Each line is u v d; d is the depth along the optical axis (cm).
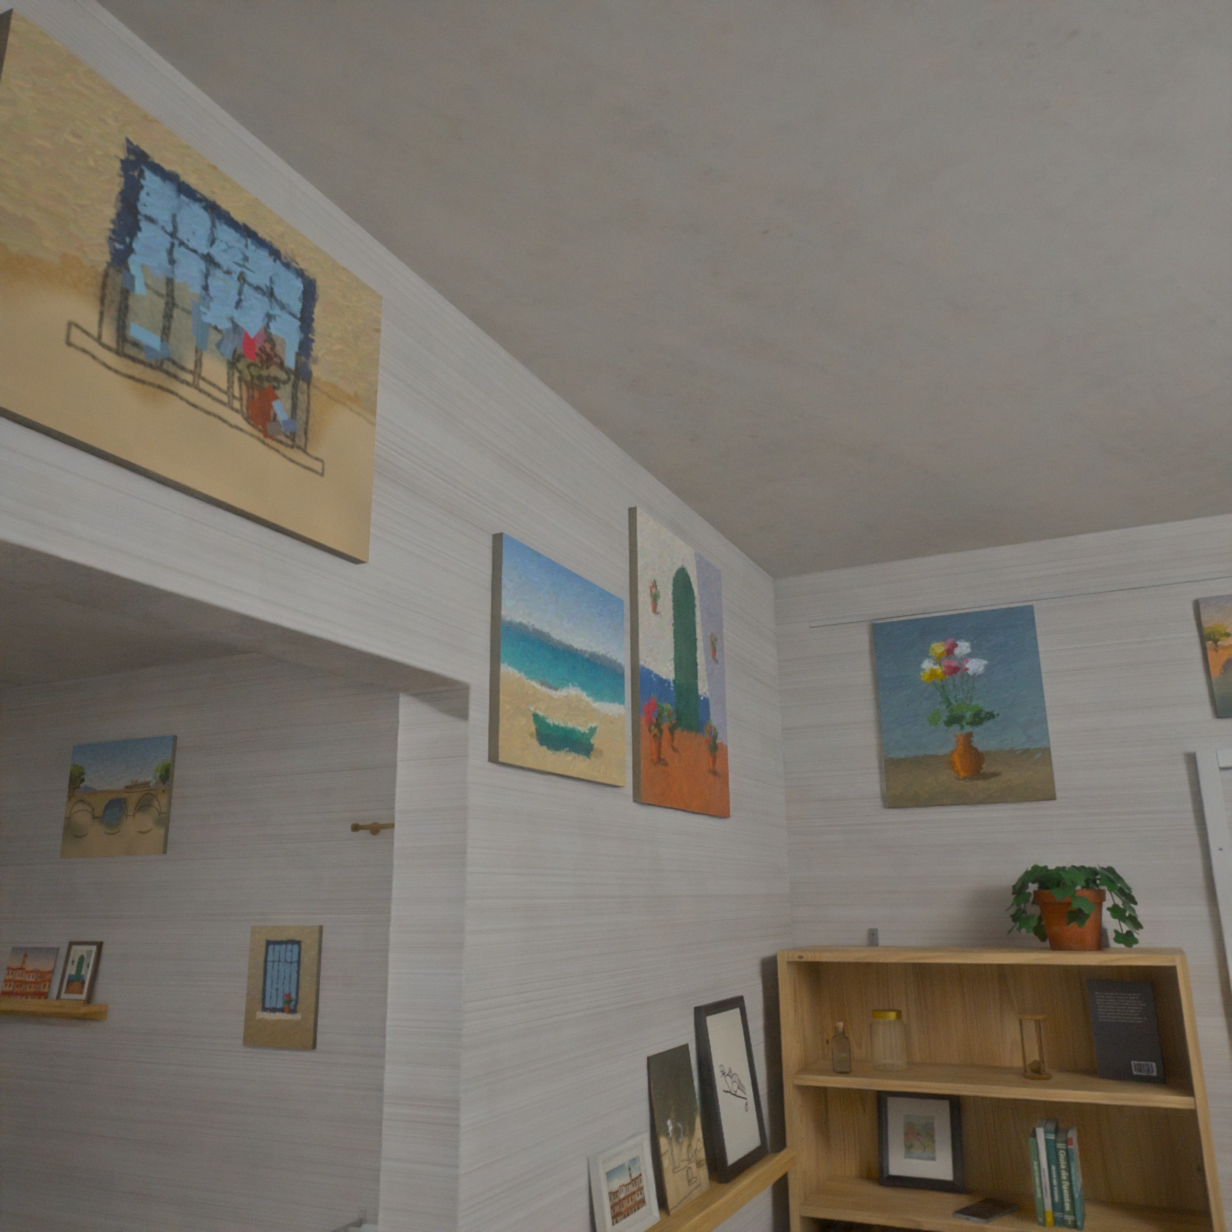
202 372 104.1
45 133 91.0
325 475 119.1
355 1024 309.1
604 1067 165.1
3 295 85.5
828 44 106.4
